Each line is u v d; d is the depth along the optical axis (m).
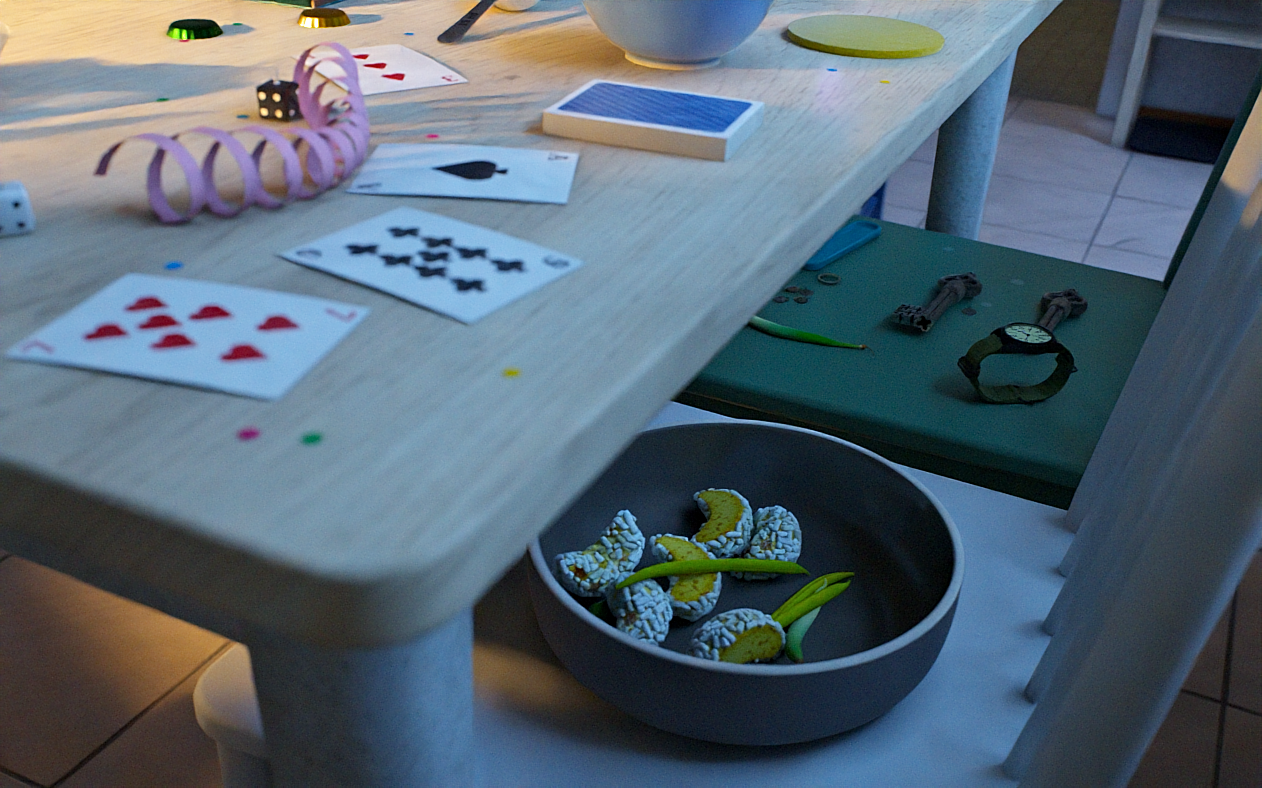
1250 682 1.377
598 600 0.716
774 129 0.589
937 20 0.815
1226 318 0.540
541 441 0.334
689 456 0.785
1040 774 0.455
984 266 1.198
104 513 0.306
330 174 0.478
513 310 0.404
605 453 0.364
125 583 0.435
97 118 0.560
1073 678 0.576
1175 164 2.995
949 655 0.700
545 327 0.394
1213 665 1.399
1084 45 4.056
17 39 0.674
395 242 0.446
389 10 0.772
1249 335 0.472
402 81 0.630
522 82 0.642
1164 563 0.392
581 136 0.561
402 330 0.388
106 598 1.418
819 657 0.681
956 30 0.792
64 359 0.359
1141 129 3.226
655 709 0.605
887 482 0.744
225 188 0.490
